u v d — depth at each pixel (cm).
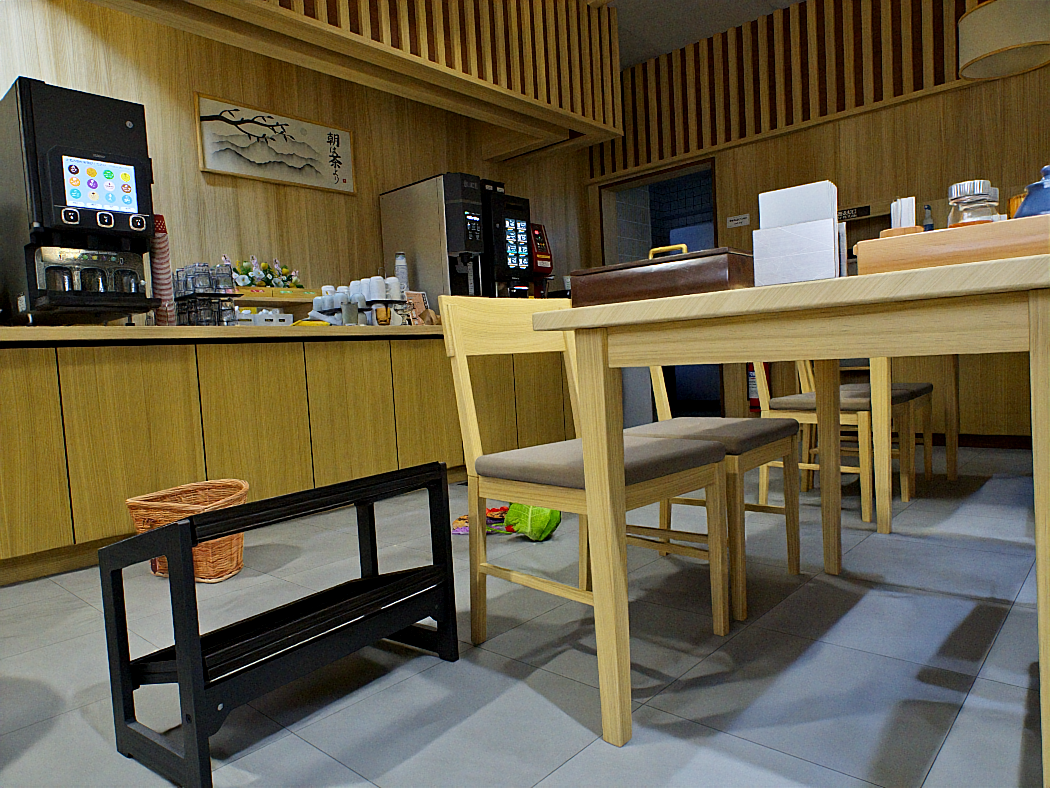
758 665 140.1
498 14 386.9
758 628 158.4
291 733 123.9
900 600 170.5
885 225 456.5
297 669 118.9
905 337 80.9
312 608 152.8
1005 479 303.1
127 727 117.5
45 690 146.9
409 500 330.6
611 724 114.2
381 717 127.7
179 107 357.7
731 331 95.3
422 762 112.6
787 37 486.5
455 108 409.2
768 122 497.5
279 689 141.3
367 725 125.2
